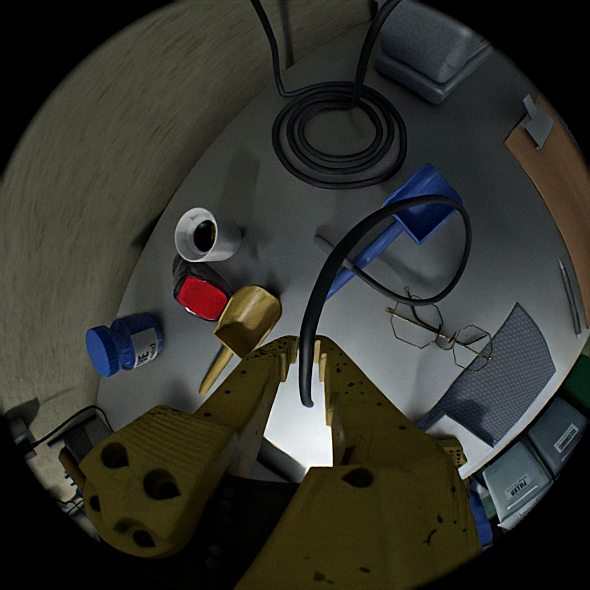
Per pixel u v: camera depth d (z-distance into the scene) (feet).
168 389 0.930
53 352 0.656
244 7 0.257
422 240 0.535
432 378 0.663
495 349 0.592
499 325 0.582
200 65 0.414
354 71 0.552
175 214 0.785
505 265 0.551
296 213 0.688
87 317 0.821
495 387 0.603
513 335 0.566
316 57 0.566
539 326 0.528
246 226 0.729
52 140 0.222
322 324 0.721
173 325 0.857
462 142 0.520
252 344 0.755
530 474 1.656
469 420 0.641
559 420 1.857
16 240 0.272
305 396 0.338
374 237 0.649
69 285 0.612
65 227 0.458
